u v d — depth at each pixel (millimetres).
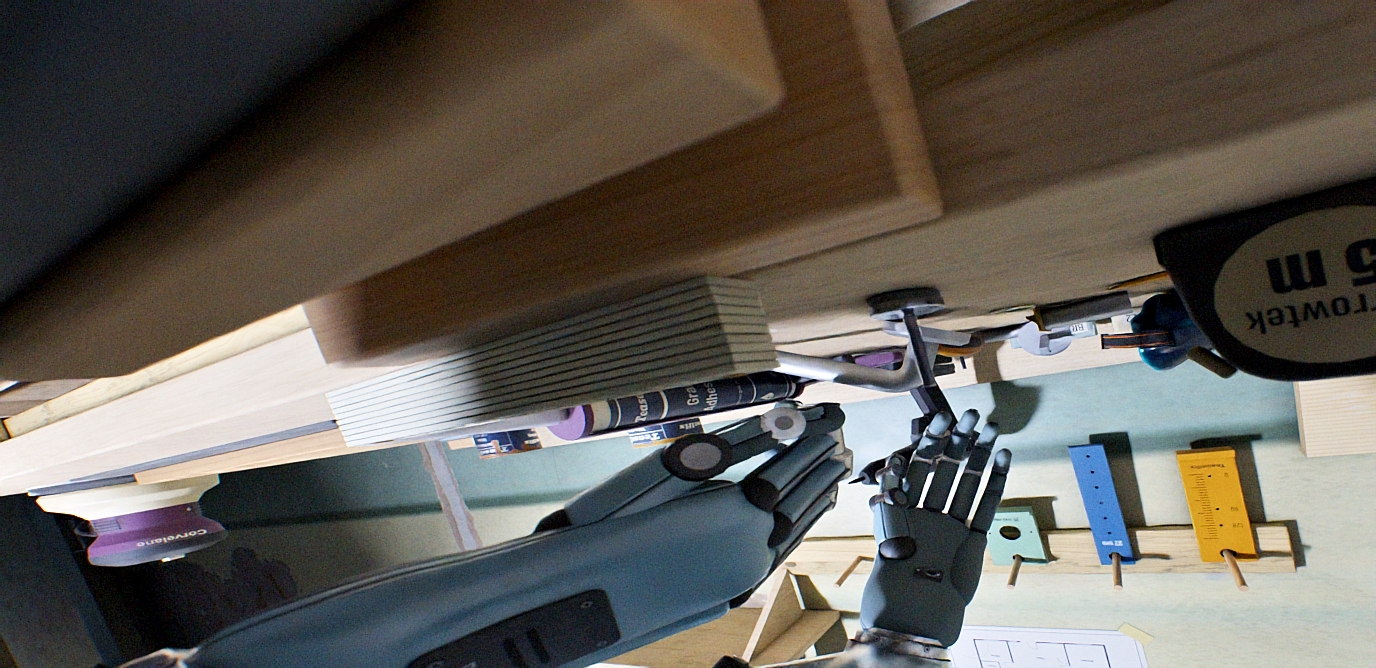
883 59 87
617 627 150
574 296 119
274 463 537
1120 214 125
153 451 353
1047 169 97
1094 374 700
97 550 583
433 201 62
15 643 2057
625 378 135
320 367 199
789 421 197
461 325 133
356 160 51
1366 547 632
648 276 111
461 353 163
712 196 99
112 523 591
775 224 96
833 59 86
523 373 154
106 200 59
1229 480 639
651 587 152
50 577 1902
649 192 104
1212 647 719
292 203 57
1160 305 378
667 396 402
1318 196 134
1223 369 162
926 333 256
